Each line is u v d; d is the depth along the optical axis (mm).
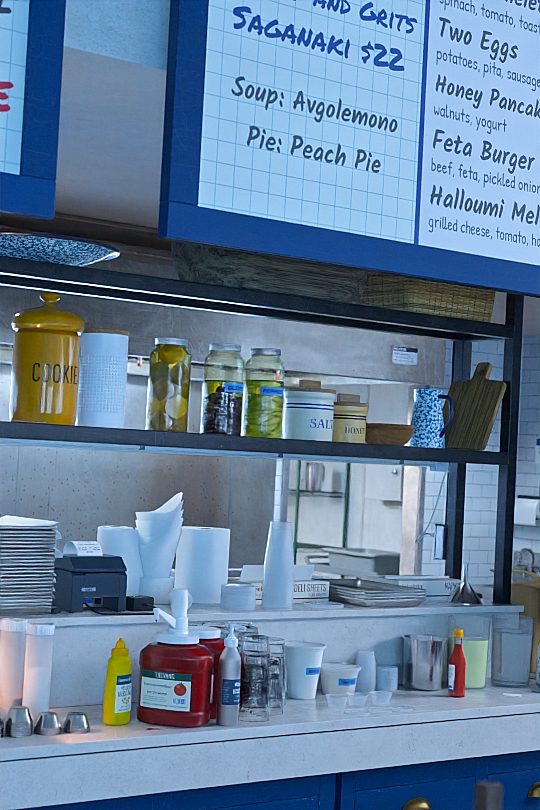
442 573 8349
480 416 4463
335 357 6253
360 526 9867
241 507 7504
